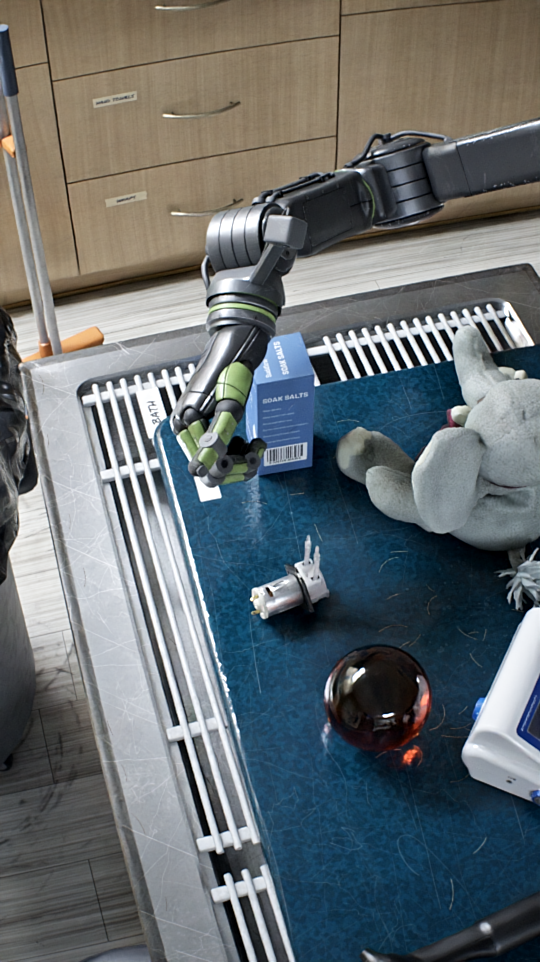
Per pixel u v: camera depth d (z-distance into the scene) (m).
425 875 0.900
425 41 2.408
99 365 1.303
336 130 2.548
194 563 1.097
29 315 2.694
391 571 1.090
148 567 1.290
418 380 1.245
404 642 1.041
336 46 2.362
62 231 2.534
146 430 1.358
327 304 1.360
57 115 2.304
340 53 2.380
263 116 2.452
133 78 2.289
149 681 1.053
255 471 0.964
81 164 2.414
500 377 1.018
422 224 2.880
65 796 1.939
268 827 0.929
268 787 0.952
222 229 0.999
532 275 1.394
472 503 1.000
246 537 1.116
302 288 2.743
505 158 1.137
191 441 0.951
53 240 2.546
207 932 0.899
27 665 1.861
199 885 0.926
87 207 2.505
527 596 1.070
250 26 2.270
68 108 2.298
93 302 2.719
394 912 0.880
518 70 2.530
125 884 1.838
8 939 1.769
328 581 1.083
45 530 2.300
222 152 2.496
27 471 1.551
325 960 0.855
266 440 1.124
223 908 0.927
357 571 1.090
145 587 1.118
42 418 1.253
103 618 1.093
